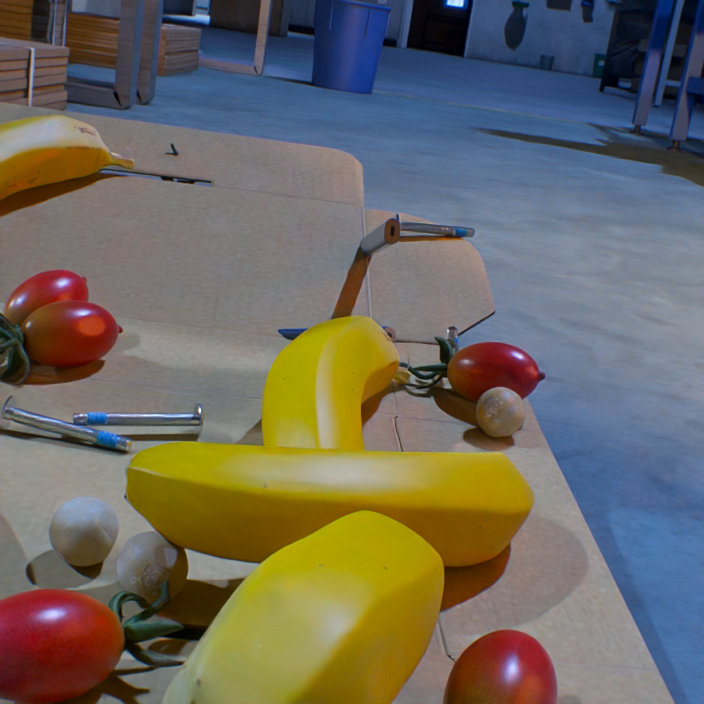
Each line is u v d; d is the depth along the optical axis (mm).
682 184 2122
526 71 13214
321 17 3453
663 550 475
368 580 226
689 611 424
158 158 710
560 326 845
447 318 604
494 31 17512
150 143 723
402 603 231
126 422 442
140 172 696
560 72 17482
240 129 1904
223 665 199
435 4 23157
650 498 531
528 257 1113
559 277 1035
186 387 498
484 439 494
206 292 592
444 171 1742
